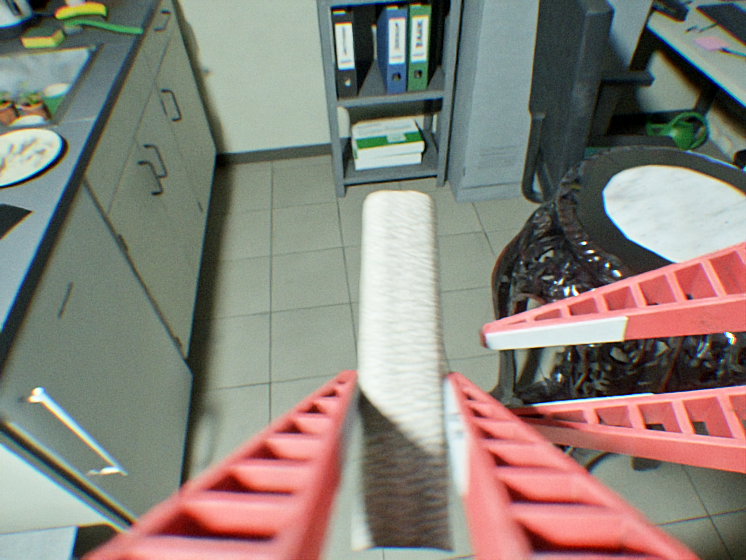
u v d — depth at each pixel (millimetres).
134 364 1200
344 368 1695
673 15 1754
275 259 2051
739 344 737
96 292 1053
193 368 1715
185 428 1505
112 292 1128
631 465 1428
